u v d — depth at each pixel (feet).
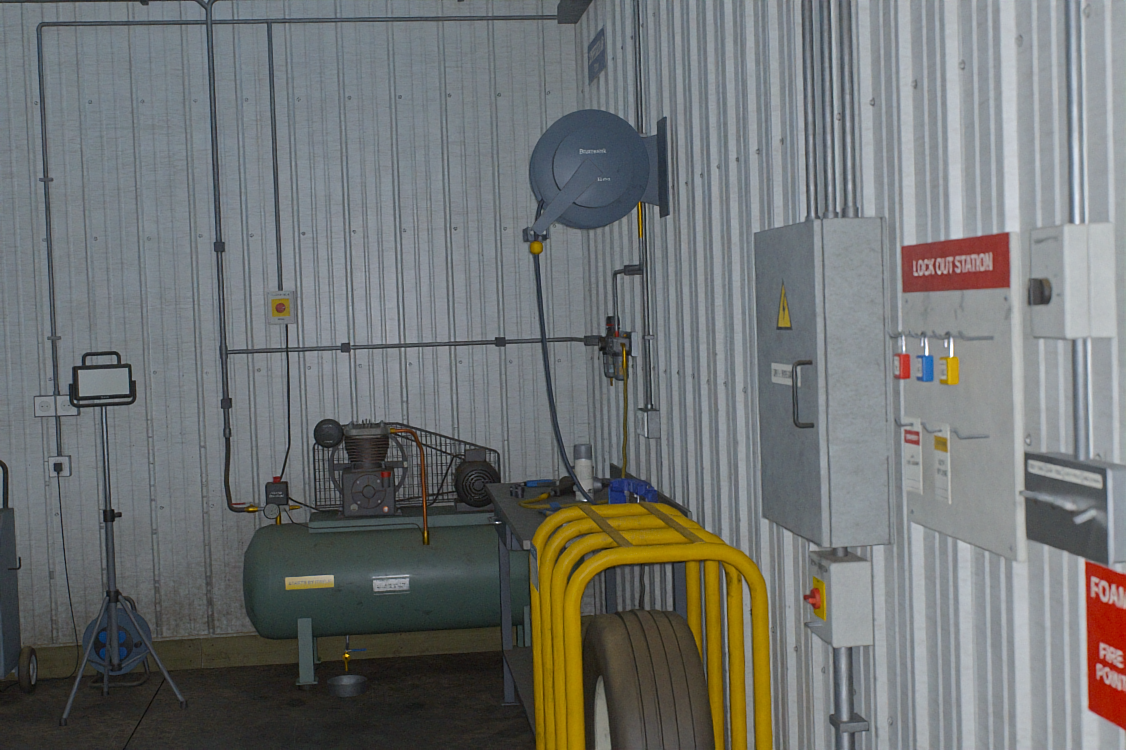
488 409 23.455
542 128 23.338
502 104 23.311
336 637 23.246
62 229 22.628
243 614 23.133
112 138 22.662
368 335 23.195
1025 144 7.658
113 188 22.691
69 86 22.563
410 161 23.182
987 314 7.925
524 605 21.832
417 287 23.252
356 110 23.060
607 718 14.040
